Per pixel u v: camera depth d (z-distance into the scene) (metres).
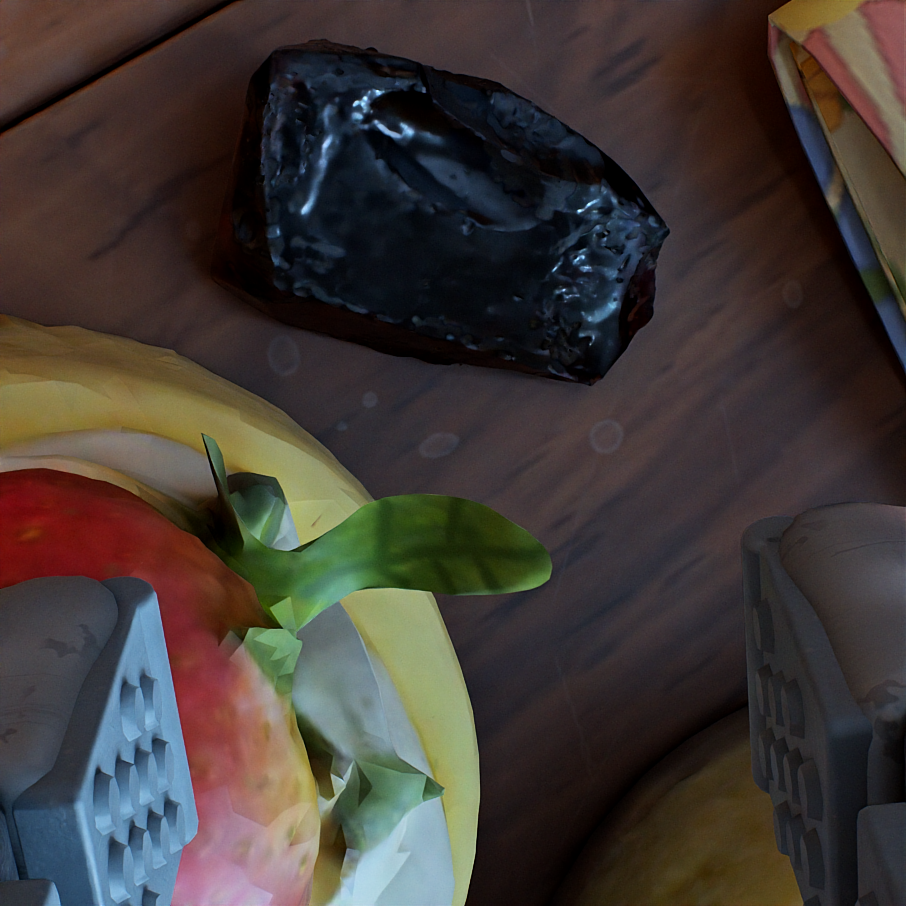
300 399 0.202
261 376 0.200
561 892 0.210
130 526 0.138
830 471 0.220
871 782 0.098
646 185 0.211
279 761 0.138
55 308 0.194
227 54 0.197
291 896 0.140
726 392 0.216
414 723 0.167
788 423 0.218
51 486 0.141
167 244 0.197
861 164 0.207
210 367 0.199
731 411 0.216
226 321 0.199
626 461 0.213
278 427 0.167
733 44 0.213
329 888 0.153
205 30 0.196
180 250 0.197
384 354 0.204
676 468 0.214
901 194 0.210
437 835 0.163
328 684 0.154
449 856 0.164
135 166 0.195
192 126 0.197
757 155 0.215
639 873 0.201
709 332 0.215
